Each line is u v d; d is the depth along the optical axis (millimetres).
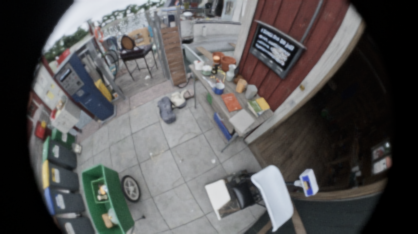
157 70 2324
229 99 917
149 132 1590
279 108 848
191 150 1539
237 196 960
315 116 2207
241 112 864
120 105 1767
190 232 980
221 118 973
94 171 728
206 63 1166
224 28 3640
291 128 1901
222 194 1161
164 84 2098
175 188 1266
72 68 441
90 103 1060
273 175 855
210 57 2873
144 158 1393
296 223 556
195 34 3464
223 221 1101
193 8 4180
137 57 1574
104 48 1683
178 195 1226
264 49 664
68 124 766
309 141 1804
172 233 934
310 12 206
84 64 696
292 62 527
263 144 1685
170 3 3350
